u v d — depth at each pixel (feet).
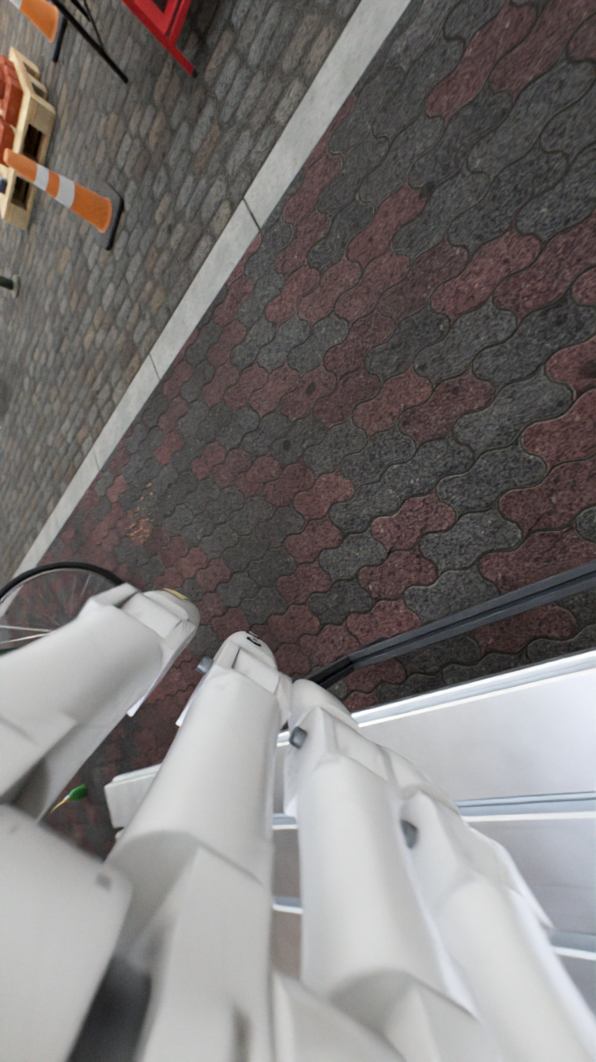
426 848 0.177
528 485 2.862
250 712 0.164
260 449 4.645
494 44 2.899
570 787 0.600
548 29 2.688
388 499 3.588
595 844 0.583
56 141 8.149
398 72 3.375
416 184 3.313
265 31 4.333
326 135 3.869
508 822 0.658
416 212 3.321
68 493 8.533
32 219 9.286
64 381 8.466
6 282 9.936
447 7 3.099
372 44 3.517
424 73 3.232
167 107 5.585
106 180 6.854
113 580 6.435
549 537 2.790
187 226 5.413
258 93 4.443
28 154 8.555
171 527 5.960
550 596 2.189
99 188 7.014
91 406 7.645
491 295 2.974
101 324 7.221
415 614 3.470
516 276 2.858
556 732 0.608
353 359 3.772
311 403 4.121
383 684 3.702
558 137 2.670
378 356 3.597
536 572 2.850
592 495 2.625
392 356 3.509
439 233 3.201
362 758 0.199
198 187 5.193
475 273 3.037
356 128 3.653
